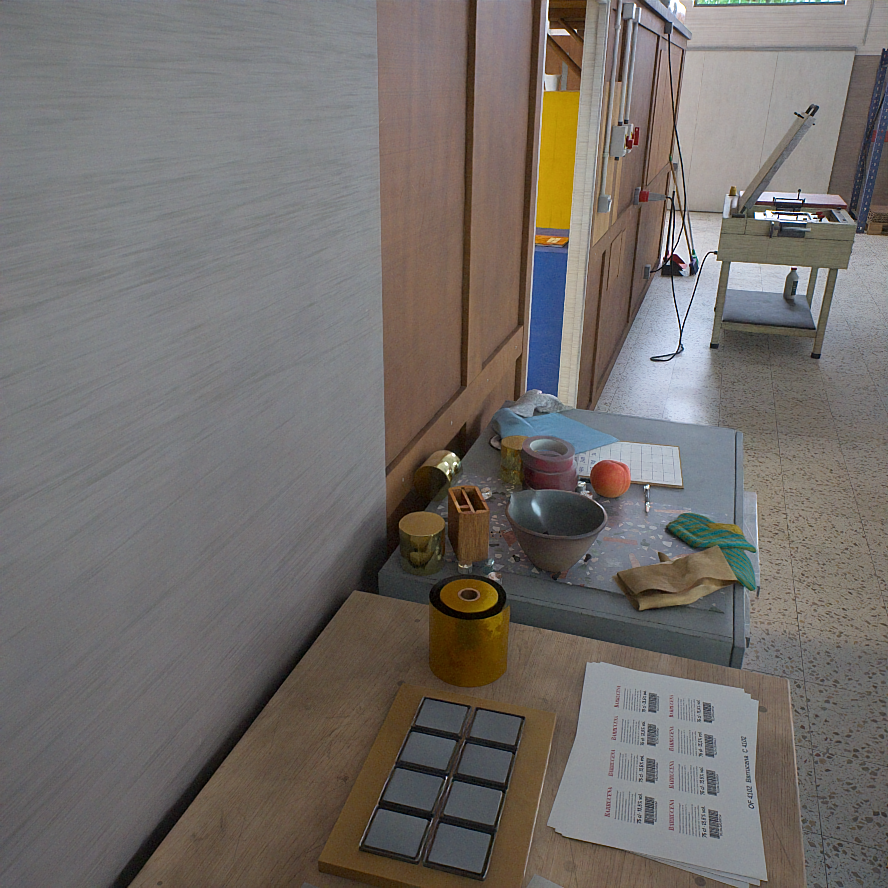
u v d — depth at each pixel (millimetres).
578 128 3428
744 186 11491
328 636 1289
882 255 8960
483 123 1833
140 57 763
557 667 1228
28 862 770
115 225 761
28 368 686
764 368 5371
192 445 927
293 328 1116
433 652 1196
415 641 1280
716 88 11144
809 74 10753
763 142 11247
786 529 3433
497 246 2166
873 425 4494
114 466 805
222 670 1061
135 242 790
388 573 1455
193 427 924
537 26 2197
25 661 729
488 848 917
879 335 6107
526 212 2392
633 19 3782
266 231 1015
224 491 1005
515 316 2486
